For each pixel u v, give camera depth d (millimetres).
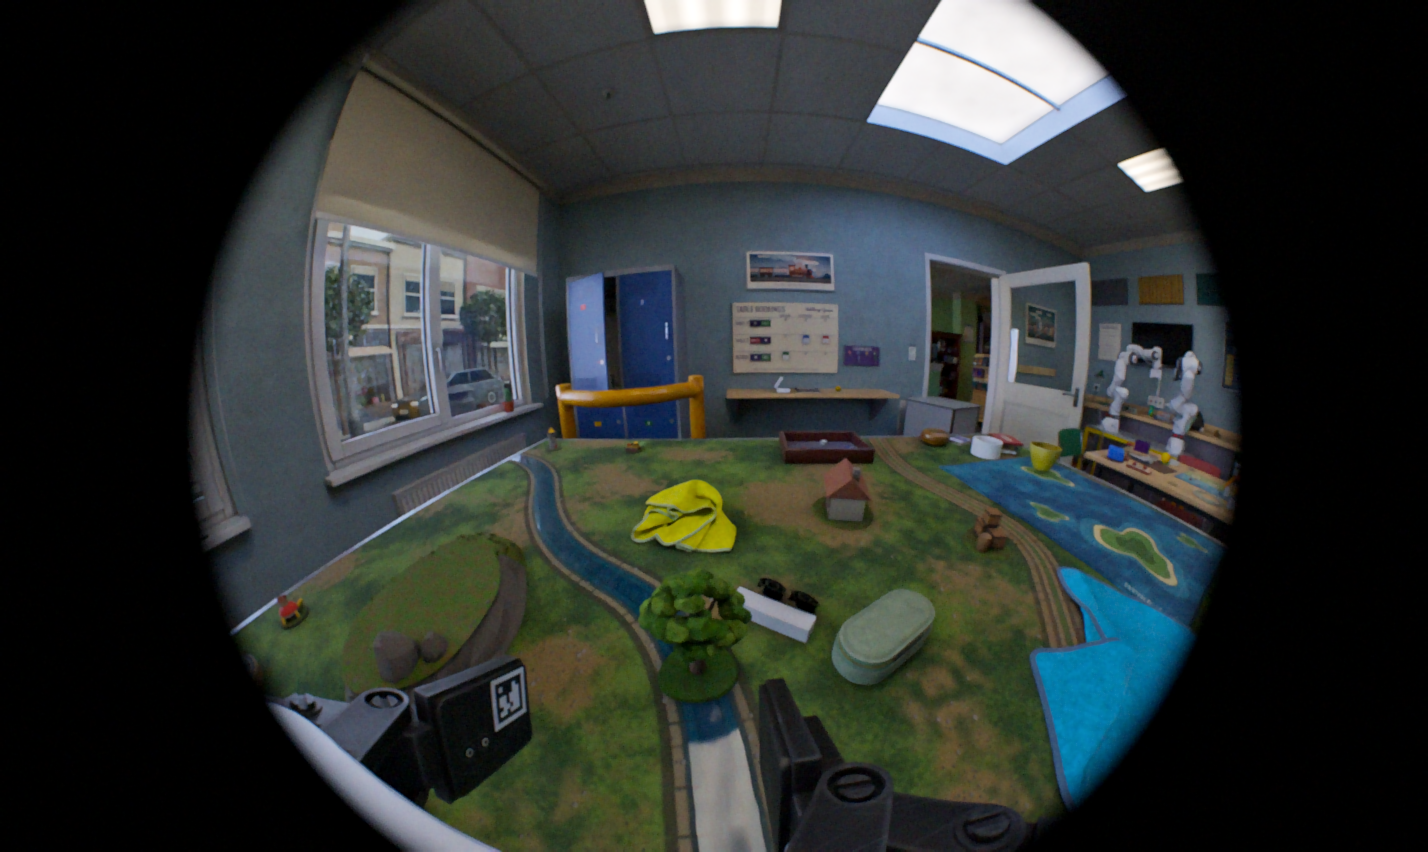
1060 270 1324
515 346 1896
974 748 109
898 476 659
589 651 253
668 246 2184
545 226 1972
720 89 1070
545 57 668
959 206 1849
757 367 2361
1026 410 1903
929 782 99
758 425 2496
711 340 2353
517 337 1902
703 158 1780
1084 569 232
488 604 247
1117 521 283
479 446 1500
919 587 313
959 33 432
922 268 2071
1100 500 365
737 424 2505
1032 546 323
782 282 2192
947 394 5954
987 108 833
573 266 2252
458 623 211
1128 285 1218
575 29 558
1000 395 2203
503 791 96
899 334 2232
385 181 572
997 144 1090
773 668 238
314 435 534
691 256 2196
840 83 934
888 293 2157
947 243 1983
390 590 220
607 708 192
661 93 1079
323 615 164
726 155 1745
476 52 486
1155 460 663
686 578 216
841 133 1371
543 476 718
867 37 594
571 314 1908
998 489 521
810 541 447
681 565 404
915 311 2171
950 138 1151
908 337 2231
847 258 2116
